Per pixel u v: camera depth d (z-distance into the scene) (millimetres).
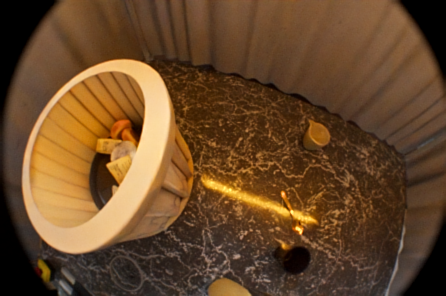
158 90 243
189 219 419
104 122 419
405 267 279
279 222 423
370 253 368
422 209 328
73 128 328
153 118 222
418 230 309
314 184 468
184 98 575
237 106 567
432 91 233
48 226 143
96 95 329
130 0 380
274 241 402
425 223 282
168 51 630
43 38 190
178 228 407
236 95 587
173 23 483
